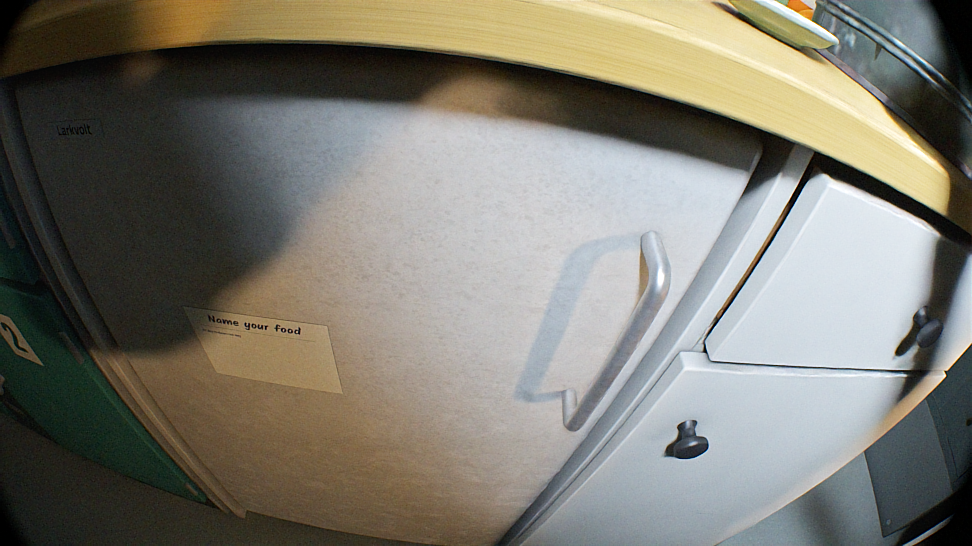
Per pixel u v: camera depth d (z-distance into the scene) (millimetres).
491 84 199
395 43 160
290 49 194
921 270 225
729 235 260
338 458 491
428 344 331
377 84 199
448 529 679
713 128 207
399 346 334
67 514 630
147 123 207
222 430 473
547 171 230
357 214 253
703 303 283
